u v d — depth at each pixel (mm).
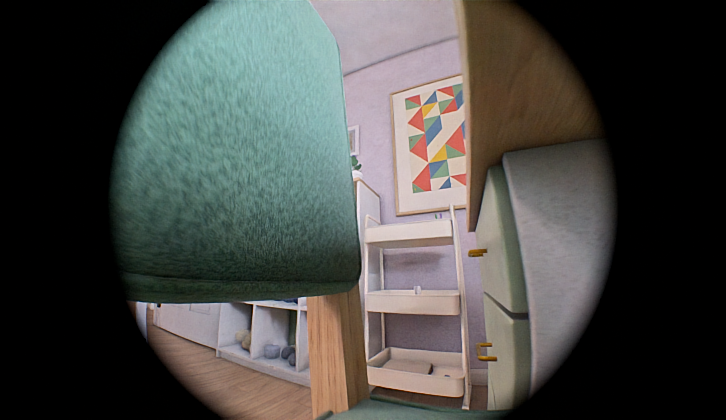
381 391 1019
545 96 165
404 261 1368
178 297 75
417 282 1301
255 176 111
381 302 930
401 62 1850
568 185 213
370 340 1107
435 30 1644
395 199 1485
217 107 100
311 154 158
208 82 98
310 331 176
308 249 134
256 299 109
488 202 316
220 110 101
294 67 173
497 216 257
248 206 103
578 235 197
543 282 201
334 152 193
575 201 206
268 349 1262
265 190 115
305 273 133
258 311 1331
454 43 1678
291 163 137
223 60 108
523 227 223
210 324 1553
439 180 1403
